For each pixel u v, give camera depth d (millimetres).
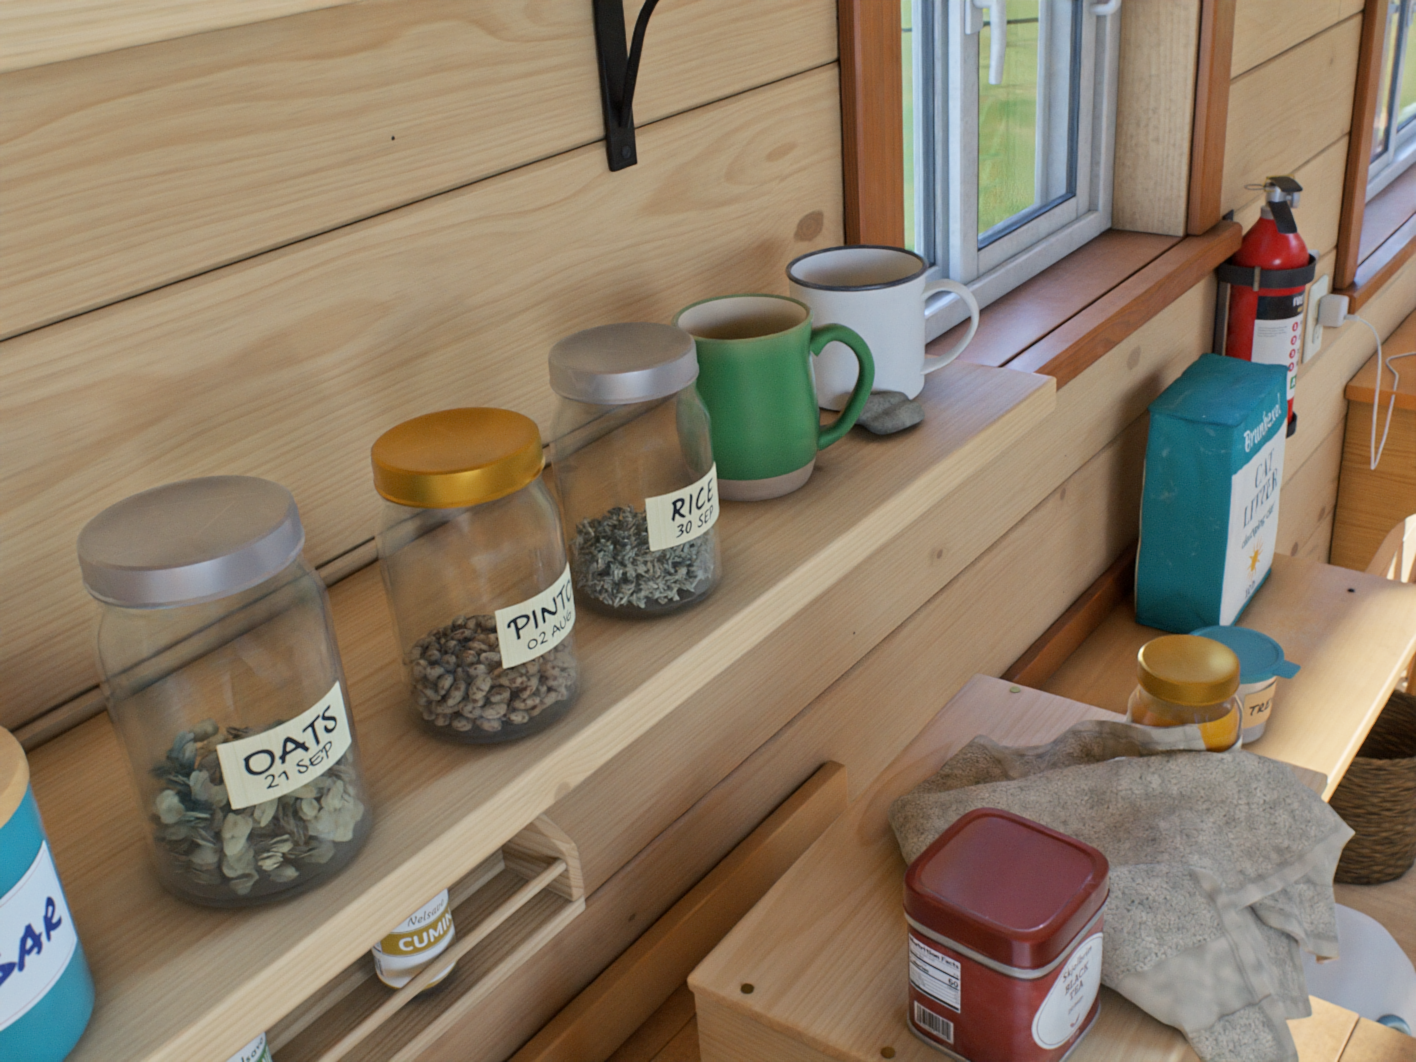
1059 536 1580
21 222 610
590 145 877
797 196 1055
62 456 646
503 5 796
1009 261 1556
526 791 618
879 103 1081
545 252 861
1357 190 2173
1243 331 1793
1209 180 1667
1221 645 945
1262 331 1779
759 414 804
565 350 703
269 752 528
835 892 911
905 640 1339
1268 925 859
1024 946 725
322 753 546
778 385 802
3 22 382
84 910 559
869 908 897
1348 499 2528
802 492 839
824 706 1244
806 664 1206
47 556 650
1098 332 1446
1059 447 1531
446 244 799
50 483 644
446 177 789
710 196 975
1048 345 1411
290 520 525
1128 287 1545
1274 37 1797
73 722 678
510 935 875
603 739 654
